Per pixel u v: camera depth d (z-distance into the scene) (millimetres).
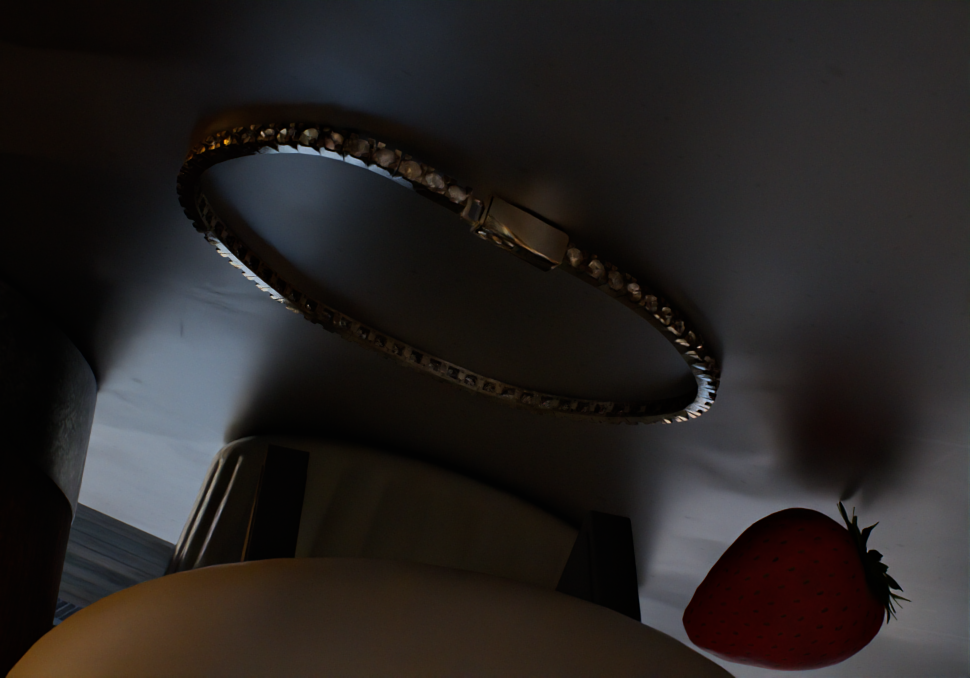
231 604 110
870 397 181
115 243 212
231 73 160
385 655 105
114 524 4412
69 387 251
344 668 104
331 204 180
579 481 239
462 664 106
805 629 201
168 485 322
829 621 200
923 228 145
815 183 144
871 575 205
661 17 129
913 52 122
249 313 219
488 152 158
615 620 117
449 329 202
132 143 182
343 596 110
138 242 209
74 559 5106
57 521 250
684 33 130
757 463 210
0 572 228
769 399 190
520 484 249
